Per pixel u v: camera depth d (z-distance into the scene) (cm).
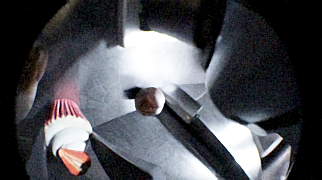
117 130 20.0
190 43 5.1
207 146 30.8
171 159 20.7
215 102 5.2
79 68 5.9
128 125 22.4
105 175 12.1
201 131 30.8
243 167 21.9
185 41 5.3
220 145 27.1
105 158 7.2
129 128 21.9
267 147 48.5
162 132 25.8
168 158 20.6
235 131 43.5
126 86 13.7
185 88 39.2
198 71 45.6
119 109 16.6
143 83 16.4
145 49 10.5
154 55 12.6
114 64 9.1
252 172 22.6
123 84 12.9
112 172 6.9
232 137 34.7
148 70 14.6
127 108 18.5
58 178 5.6
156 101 15.1
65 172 7.6
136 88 16.0
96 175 11.2
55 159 7.5
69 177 7.6
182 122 34.8
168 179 16.7
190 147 26.2
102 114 13.7
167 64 16.9
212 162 25.1
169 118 31.4
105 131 18.3
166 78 21.1
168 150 22.3
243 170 21.3
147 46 10.3
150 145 21.2
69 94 6.6
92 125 13.2
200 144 29.0
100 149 7.4
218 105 5.1
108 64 8.5
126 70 11.3
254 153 41.8
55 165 6.8
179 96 23.1
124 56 9.2
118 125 21.0
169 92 22.2
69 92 6.5
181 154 23.0
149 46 10.5
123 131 20.6
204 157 25.4
